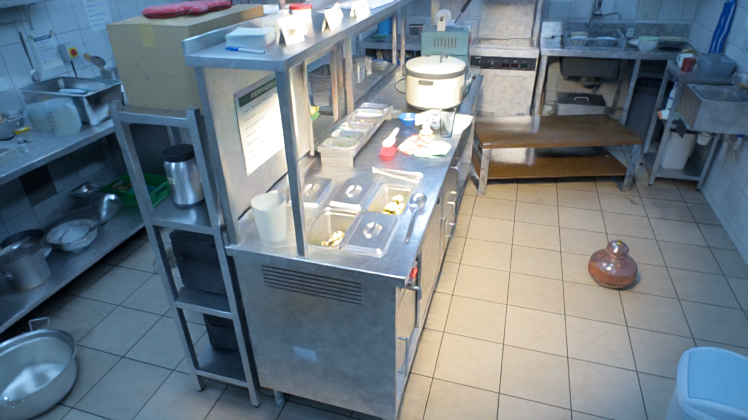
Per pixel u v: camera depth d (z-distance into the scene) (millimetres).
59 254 2879
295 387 1963
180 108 1520
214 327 2148
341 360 1792
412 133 2536
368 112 2615
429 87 2743
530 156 4000
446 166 2169
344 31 1639
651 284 2780
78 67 3355
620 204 3589
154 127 3437
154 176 3555
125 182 3573
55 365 2336
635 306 2622
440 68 2700
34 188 3158
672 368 2251
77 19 3302
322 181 2038
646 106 4406
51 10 3116
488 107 4736
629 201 3625
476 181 3911
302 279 1645
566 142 3538
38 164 2408
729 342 2382
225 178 1521
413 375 2249
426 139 2445
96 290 2854
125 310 2693
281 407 2113
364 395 1852
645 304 2634
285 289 1694
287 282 1673
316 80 2709
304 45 1410
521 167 3818
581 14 4719
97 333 2541
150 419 2078
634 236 3215
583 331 2468
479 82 3360
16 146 2560
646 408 2067
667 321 2518
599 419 2026
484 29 4935
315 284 1638
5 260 2523
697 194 3694
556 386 2176
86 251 2900
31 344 2288
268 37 1436
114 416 2096
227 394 2181
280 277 1672
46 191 3243
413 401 2124
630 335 2437
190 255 1899
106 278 2952
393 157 2270
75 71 3308
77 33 3315
